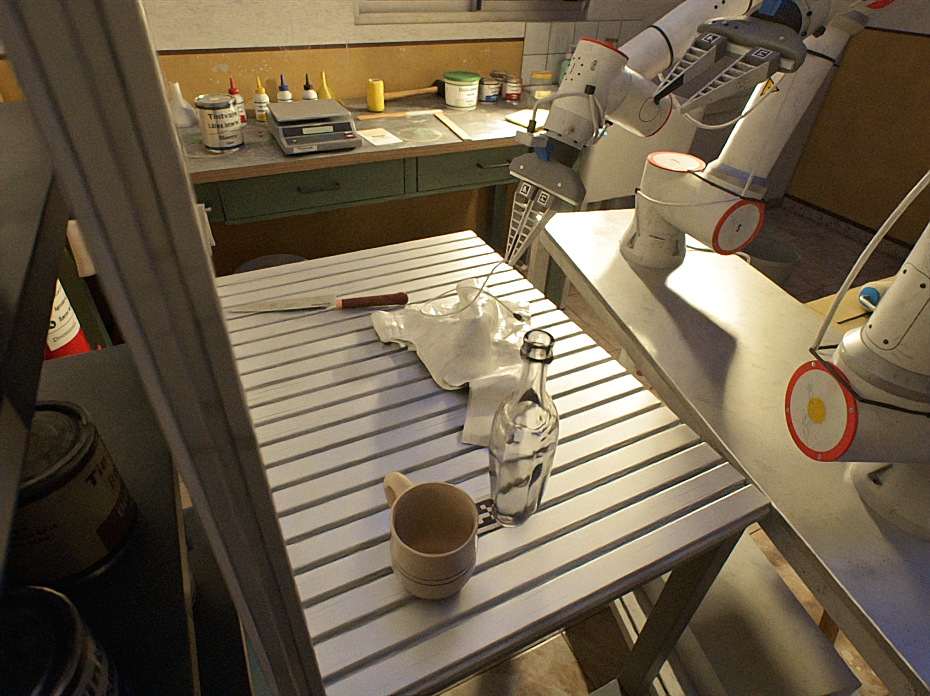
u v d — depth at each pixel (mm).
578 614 597
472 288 975
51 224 371
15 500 218
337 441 752
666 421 806
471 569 561
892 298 543
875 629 584
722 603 1092
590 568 614
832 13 737
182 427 235
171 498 563
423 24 2006
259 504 282
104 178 171
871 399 567
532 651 1310
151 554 513
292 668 404
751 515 689
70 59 152
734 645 1027
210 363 224
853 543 662
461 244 1232
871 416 569
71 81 154
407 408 809
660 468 734
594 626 1363
